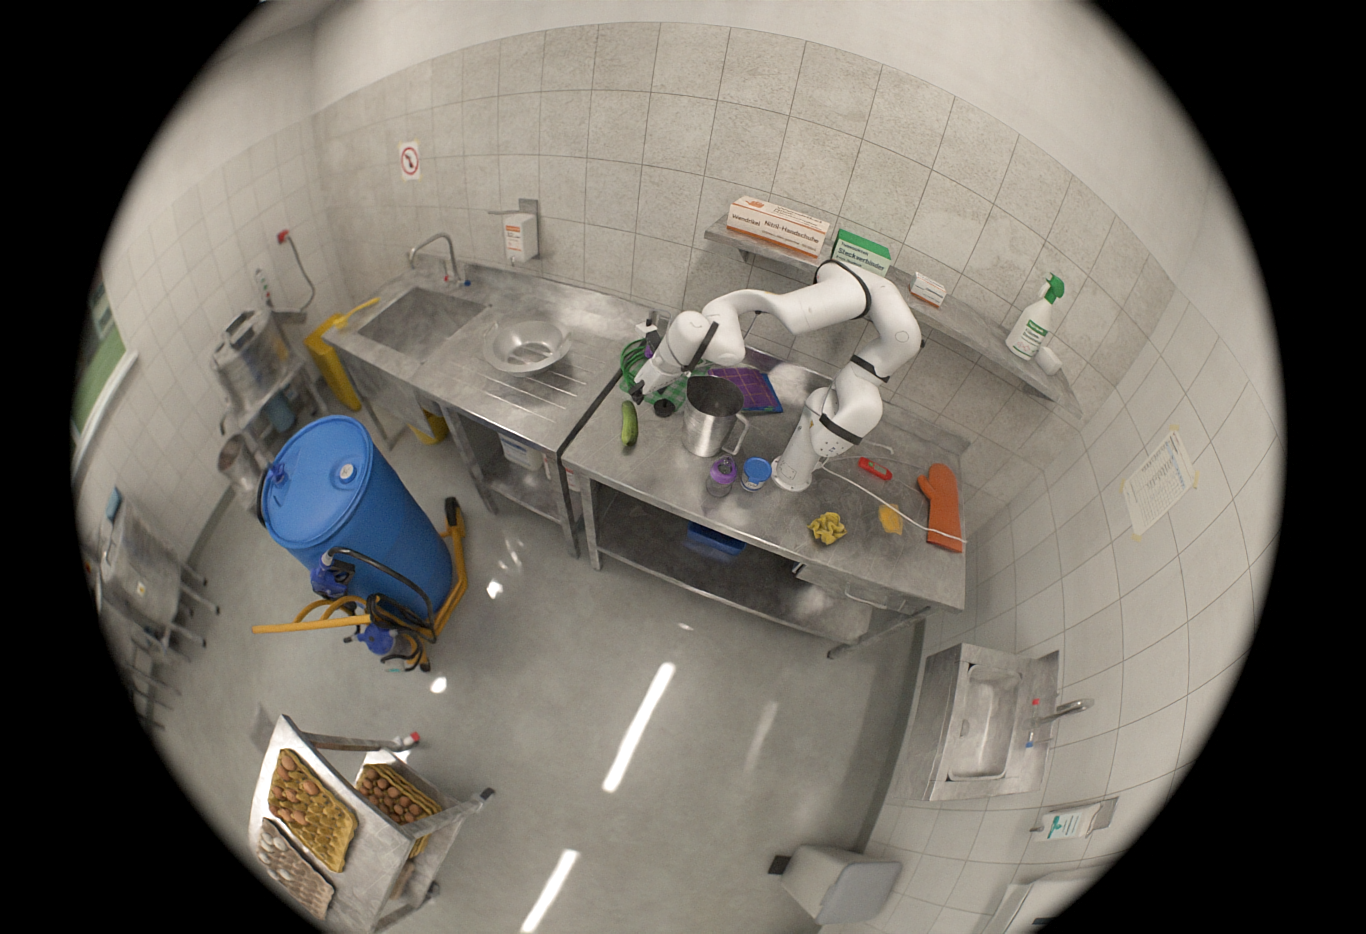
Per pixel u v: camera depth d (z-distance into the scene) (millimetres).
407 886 441
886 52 532
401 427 2111
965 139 614
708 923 709
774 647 1640
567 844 952
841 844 990
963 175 691
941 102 571
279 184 1096
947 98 553
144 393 557
